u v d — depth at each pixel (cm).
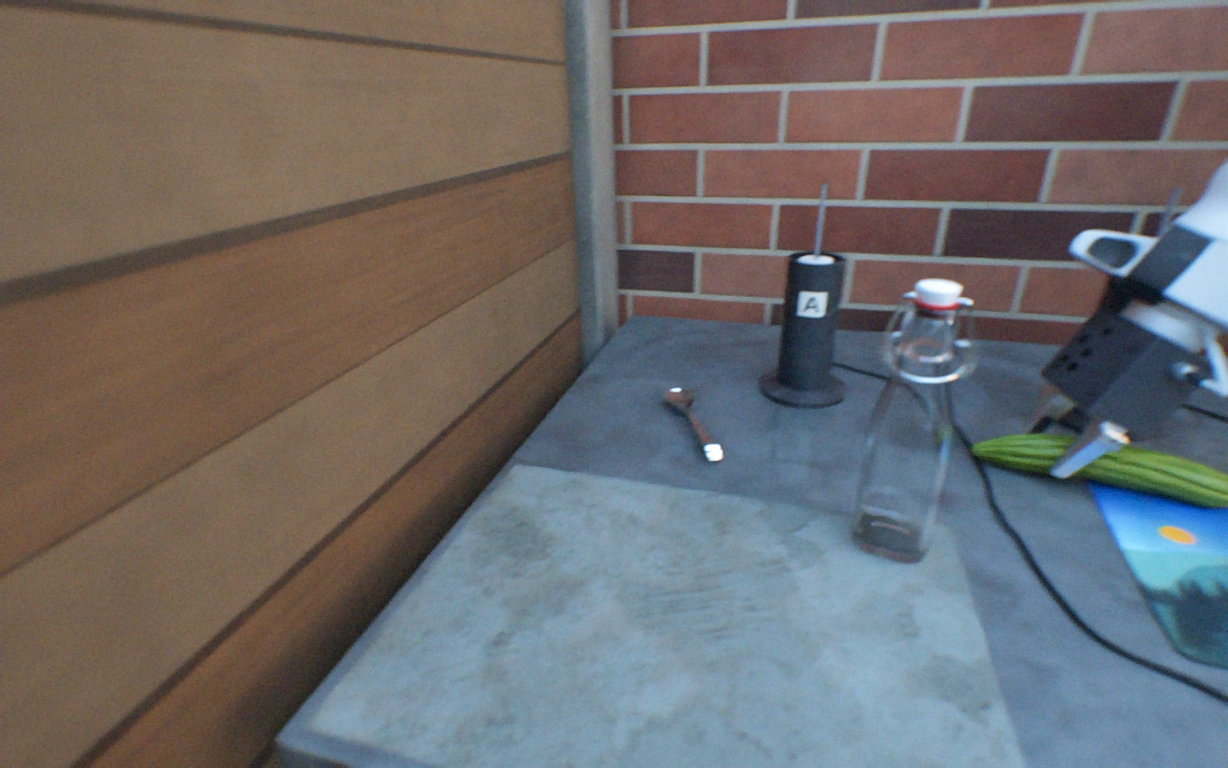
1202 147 72.9
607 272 93.9
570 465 57.9
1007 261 83.5
